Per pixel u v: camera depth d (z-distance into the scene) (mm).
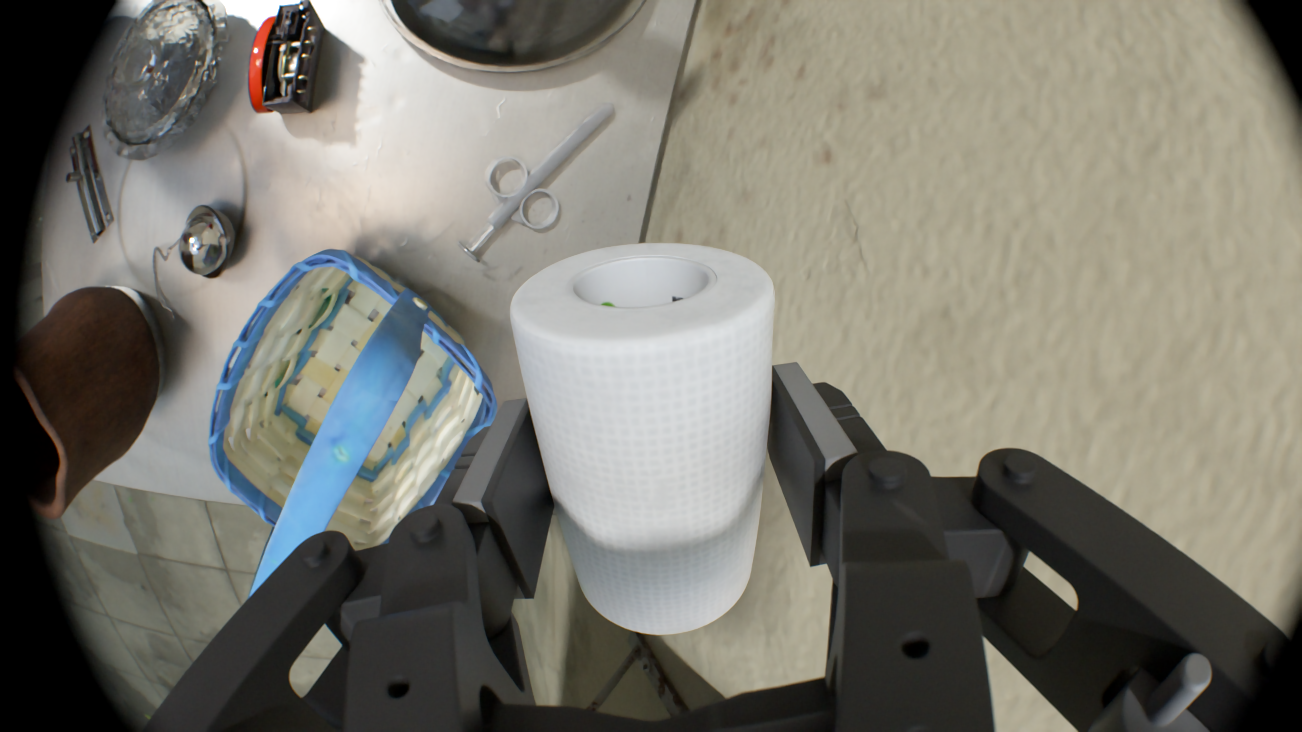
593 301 89
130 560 682
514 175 339
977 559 54
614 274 90
